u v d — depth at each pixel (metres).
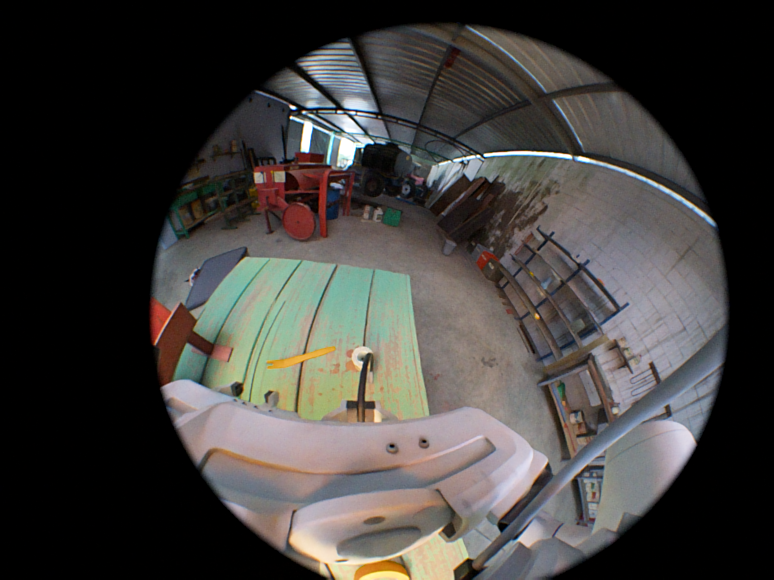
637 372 0.617
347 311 0.351
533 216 2.222
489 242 3.494
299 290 0.301
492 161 3.141
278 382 0.159
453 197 4.628
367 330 0.348
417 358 0.366
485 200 3.390
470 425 0.076
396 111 1.601
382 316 0.398
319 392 0.202
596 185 0.916
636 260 0.695
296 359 0.207
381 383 0.283
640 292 0.688
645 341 0.595
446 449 0.052
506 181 2.758
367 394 0.252
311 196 1.272
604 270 1.154
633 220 0.594
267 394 0.081
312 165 0.897
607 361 1.041
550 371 1.837
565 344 1.660
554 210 1.773
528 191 2.215
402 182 4.078
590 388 0.911
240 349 0.126
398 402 0.272
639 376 0.577
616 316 1.005
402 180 4.020
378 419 0.088
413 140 3.906
